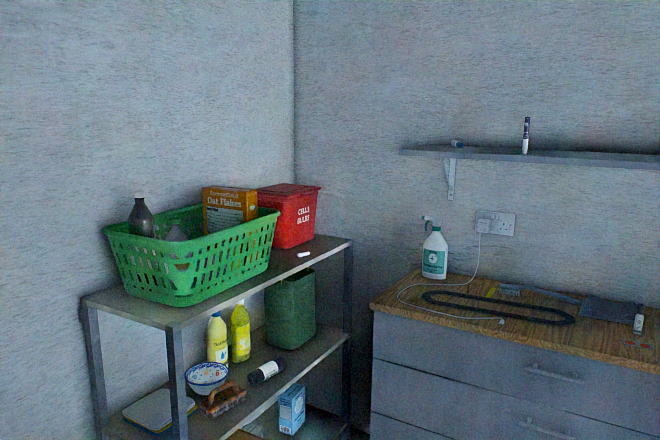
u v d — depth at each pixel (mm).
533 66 1772
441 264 1966
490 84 1857
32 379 1384
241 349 1919
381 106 2091
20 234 1307
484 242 1984
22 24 1249
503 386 1586
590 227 1781
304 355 1991
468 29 1858
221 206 1685
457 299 1782
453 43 1895
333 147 2245
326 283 2411
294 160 2365
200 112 1807
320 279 2424
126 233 1380
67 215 1414
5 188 1261
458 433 1699
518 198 1886
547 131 1790
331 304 2420
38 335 1383
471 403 1653
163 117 1665
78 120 1408
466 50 1876
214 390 1603
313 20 2171
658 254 1692
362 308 2335
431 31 1927
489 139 1897
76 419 1519
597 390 1444
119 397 1649
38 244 1352
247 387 1763
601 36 1653
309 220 2057
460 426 1690
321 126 2255
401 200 2128
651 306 1733
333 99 2197
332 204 2306
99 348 1498
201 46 1772
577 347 1436
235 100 1960
